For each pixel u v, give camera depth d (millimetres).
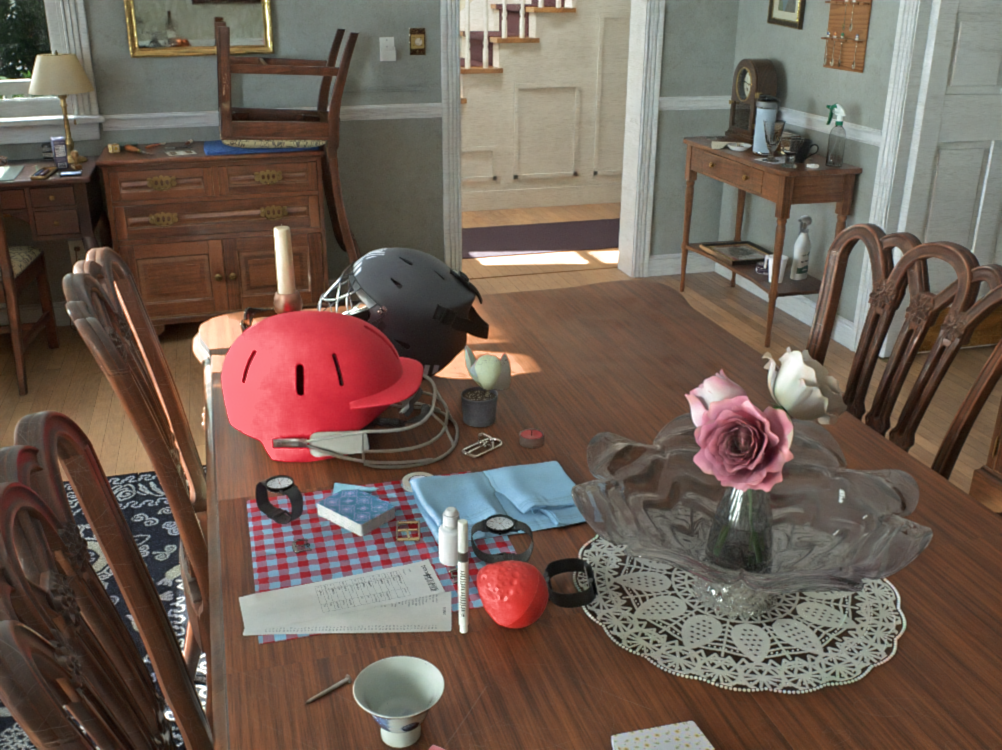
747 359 1852
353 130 4370
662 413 1619
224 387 1447
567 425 1574
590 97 6423
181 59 4051
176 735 1966
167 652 1222
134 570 1178
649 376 1770
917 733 926
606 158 6619
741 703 967
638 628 1077
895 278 1877
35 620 835
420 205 4592
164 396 1870
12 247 3797
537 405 1647
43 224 3660
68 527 1032
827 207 4161
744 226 4851
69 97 3993
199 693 2085
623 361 1838
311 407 1403
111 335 1588
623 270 5145
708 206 5033
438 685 910
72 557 1012
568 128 6460
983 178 3789
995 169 3773
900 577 1173
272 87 4200
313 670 1011
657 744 887
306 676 1002
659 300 2189
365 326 1466
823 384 1017
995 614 1103
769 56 4462
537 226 6055
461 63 6420
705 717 949
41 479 1032
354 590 1142
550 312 2105
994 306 1648
